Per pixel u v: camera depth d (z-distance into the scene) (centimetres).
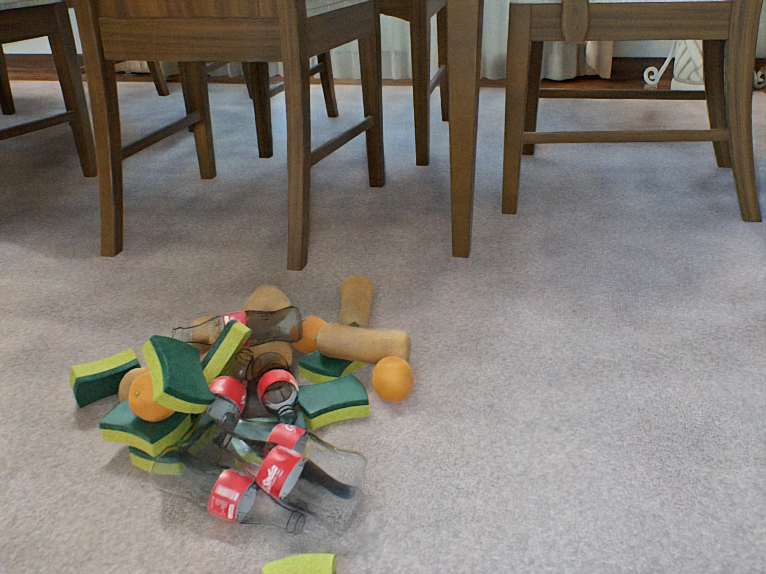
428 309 125.2
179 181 192.9
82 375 97.3
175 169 202.7
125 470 89.7
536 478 86.5
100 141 144.8
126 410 91.5
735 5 140.9
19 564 76.7
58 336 120.0
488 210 167.5
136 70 337.7
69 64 184.8
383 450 91.9
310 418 94.9
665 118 240.1
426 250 147.8
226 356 95.5
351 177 192.1
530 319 121.1
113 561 76.7
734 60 144.9
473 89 129.2
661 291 129.0
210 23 132.6
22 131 175.6
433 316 122.9
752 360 108.3
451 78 129.3
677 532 78.4
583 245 148.1
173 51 136.2
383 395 99.0
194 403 85.7
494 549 76.9
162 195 183.0
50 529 81.1
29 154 220.6
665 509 81.5
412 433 94.8
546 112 251.8
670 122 235.2
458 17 124.5
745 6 140.6
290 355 107.6
